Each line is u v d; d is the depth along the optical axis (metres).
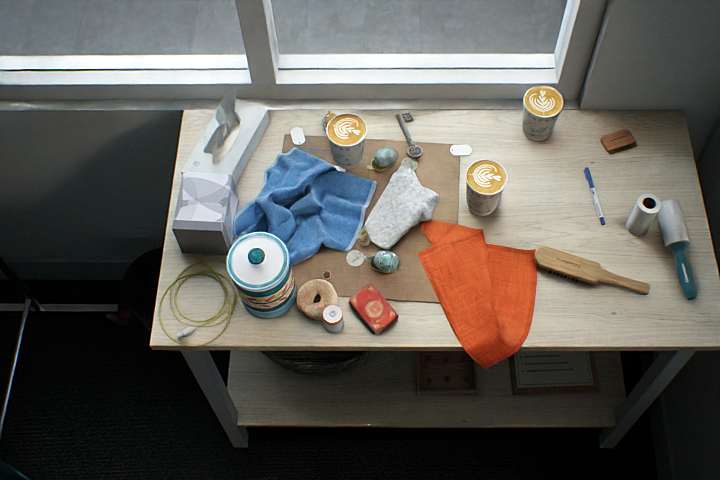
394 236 1.867
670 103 2.031
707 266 1.840
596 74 1.944
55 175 2.333
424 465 2.529
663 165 1.971
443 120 2.046
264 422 2.381
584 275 1.799
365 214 1.915
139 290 2.628
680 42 1.848
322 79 2.038
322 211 1.900
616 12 1.772
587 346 1.755
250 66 1.981
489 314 1.765
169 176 2.331
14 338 2.754
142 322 2.543
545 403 2.393
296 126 2.044
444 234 1.879
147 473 2.532
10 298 2.825
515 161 1.984
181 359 2.709
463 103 2.070
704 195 2.184
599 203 1.924
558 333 1.770
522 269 1.843
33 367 2.703
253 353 2.484
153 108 2.079
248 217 1.919
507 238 1.883
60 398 2.651
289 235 1.879
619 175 1.960
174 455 2.557
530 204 1.926
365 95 2.068
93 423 2.610
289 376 2.447
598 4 1.795
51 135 2.172
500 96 2.065
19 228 2.590
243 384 2.438
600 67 1.923
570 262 1.815
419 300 1.808
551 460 2.529
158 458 2.553
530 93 1.945
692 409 2.261
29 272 2.810
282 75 2.046
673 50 1.870
